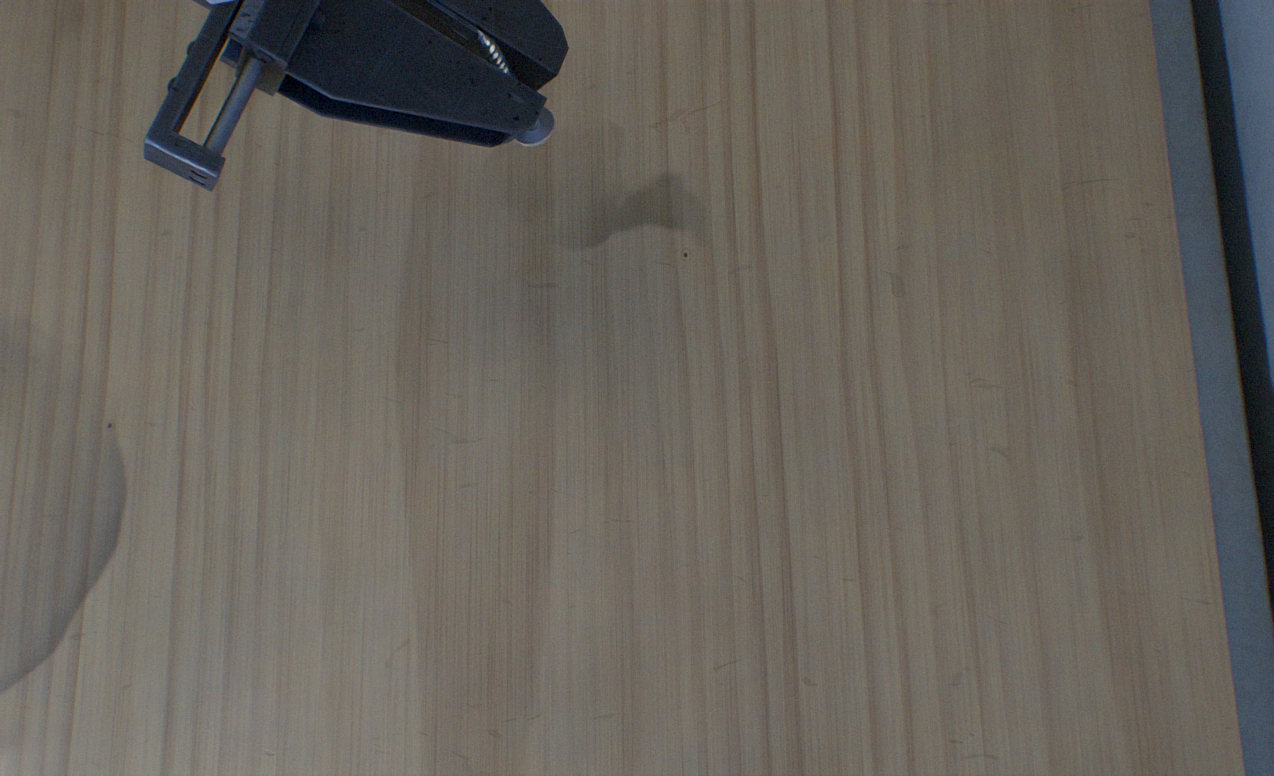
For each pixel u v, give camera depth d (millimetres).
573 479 515
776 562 507
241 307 532
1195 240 566
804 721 493
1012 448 518
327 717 493
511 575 506
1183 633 501
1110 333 530
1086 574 506
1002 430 520
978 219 542
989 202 544
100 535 510
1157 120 552
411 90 309
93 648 499
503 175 546
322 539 510
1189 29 590
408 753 490
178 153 281
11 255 538
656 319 531
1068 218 542
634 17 564
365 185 545
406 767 489
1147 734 492
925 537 510
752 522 511
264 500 513
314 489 514
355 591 505
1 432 520
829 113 553
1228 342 555
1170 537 510
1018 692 496
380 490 514
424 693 495
